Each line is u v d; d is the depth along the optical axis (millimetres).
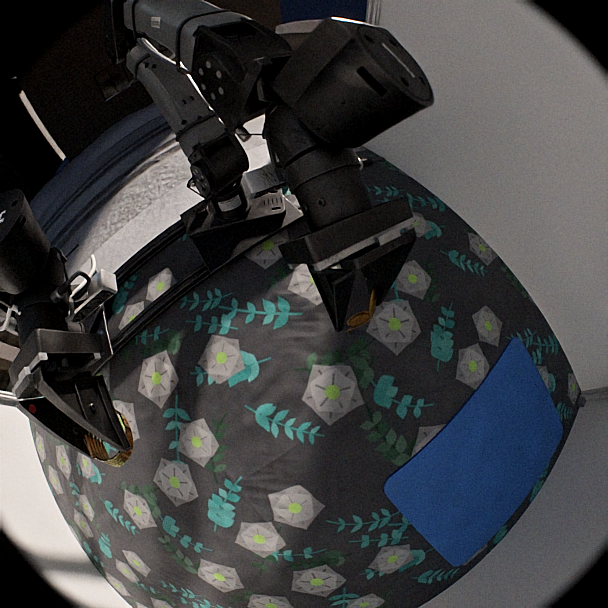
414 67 61
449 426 250
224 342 303
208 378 284
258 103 113
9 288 54
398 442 251
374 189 413
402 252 164
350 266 144
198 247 332
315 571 174
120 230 1458
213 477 233
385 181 424
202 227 336
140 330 304
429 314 314
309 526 209
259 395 277
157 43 77
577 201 142
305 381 284
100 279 162
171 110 156
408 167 421
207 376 285
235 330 309
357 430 260
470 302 321
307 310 319
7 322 63
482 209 332
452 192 370
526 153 181
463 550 161
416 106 67
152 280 343
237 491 228
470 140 255
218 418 265
